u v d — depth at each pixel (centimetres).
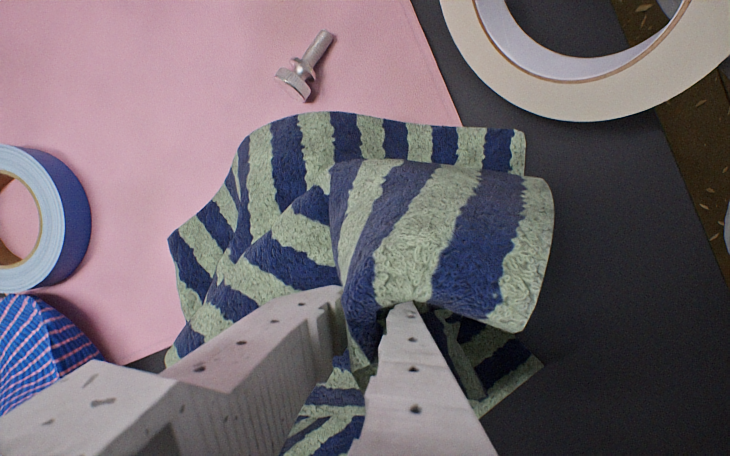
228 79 21.0
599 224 19.2
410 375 6.4
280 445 7.7
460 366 12.2
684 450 19.6
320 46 19.3
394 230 8.9
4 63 23.0
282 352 7.7
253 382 6.7
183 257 20.9
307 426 19.7
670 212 18.7
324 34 19.2
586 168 19.1
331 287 10.3
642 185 18.8
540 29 18.8
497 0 16.8
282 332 7.9
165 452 5.2
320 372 9.0
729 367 18.9
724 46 11.5
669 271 18.9
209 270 21.0
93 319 23.6
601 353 19.7
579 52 18.7
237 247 16.9
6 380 23.8
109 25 21.8
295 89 18.8
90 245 23.2
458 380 11.7
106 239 23.0
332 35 19.9
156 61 21.5
